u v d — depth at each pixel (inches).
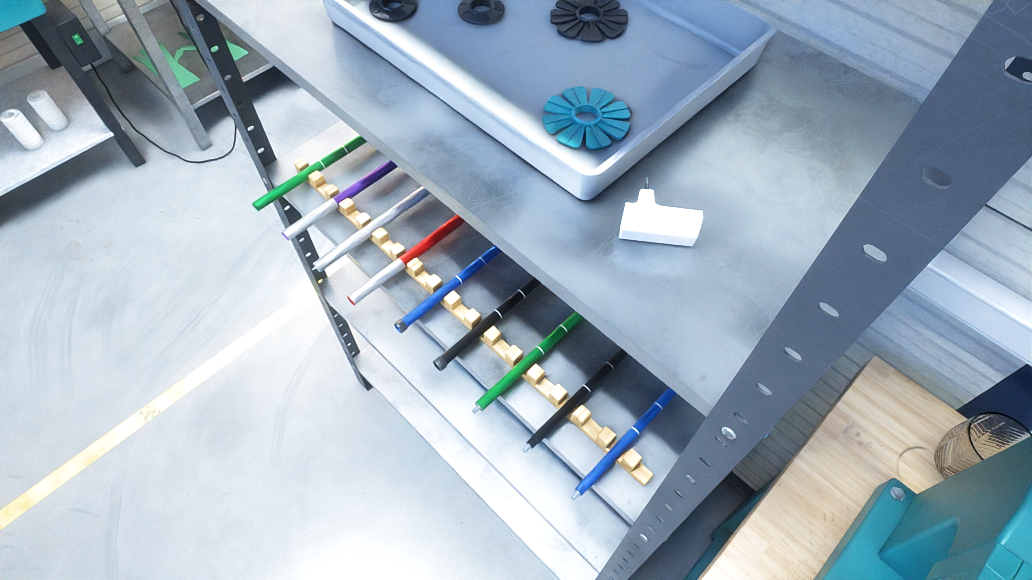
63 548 64.99
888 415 35.36
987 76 8.73
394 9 29.71
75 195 90.23
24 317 79.54
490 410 51.34
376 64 28.36
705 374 20.29
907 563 28.48
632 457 32.87
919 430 34.89
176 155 93.91
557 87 27.38
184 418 72.47
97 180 91.74
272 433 71.53
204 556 64.59
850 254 12.23
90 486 68.35
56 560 64.37
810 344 14.59
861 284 12.48
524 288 38.52
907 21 28.64
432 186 24.94
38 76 93.25
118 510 67.01
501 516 61.40
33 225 87.33
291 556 64.61
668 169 25.00
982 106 9.00
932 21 27.89
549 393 34.85
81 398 73.76
